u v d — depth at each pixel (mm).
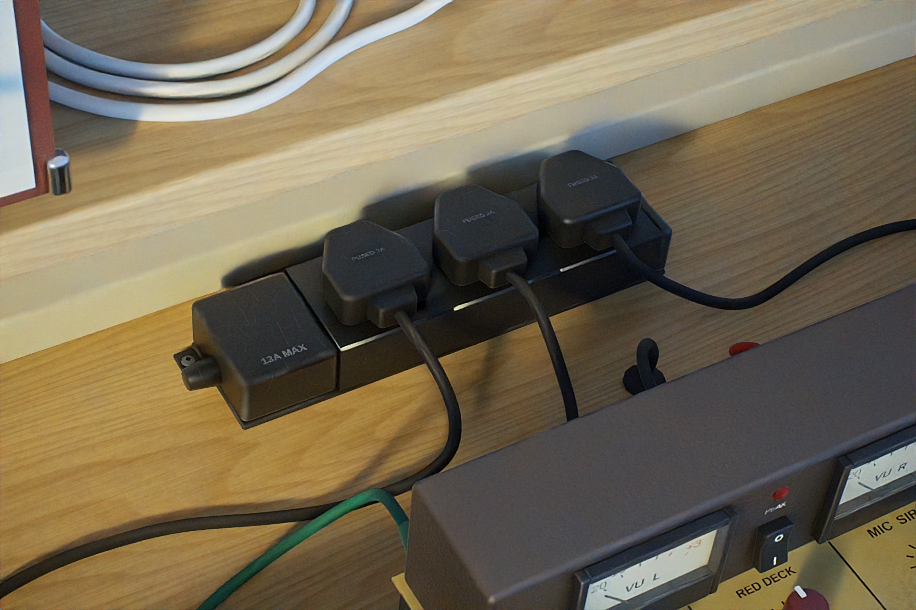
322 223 970
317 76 639
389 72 643
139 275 929
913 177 1066
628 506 695
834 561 761
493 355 949
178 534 858
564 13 673
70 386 915
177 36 648
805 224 1033
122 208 591
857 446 727
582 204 950
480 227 933
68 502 866
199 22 654
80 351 931
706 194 1044
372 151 633
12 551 845
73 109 618
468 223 934
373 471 891
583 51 658
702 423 725
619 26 670
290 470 888
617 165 1056
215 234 952
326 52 638
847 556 763
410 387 930
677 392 736
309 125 621
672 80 1064
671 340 965
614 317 973
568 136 1026
